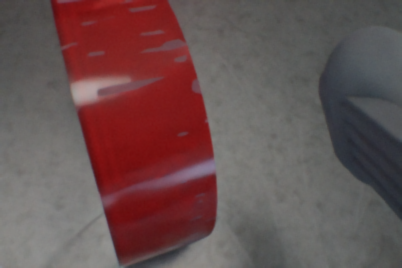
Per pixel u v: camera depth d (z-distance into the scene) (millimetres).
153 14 92
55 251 150
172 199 91
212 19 222
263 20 229
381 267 168
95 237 155
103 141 81
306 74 214
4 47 190
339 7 246
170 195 90
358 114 64
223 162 180
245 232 166
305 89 209
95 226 157
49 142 171
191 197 93
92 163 81
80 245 152
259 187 177
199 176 91
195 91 87
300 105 203
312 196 179
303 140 193
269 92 204
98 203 161
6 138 168
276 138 191
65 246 151
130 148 83
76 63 82
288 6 238
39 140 170
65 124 176
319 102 206
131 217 89
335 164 189
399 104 59
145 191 87
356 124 65
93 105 80
